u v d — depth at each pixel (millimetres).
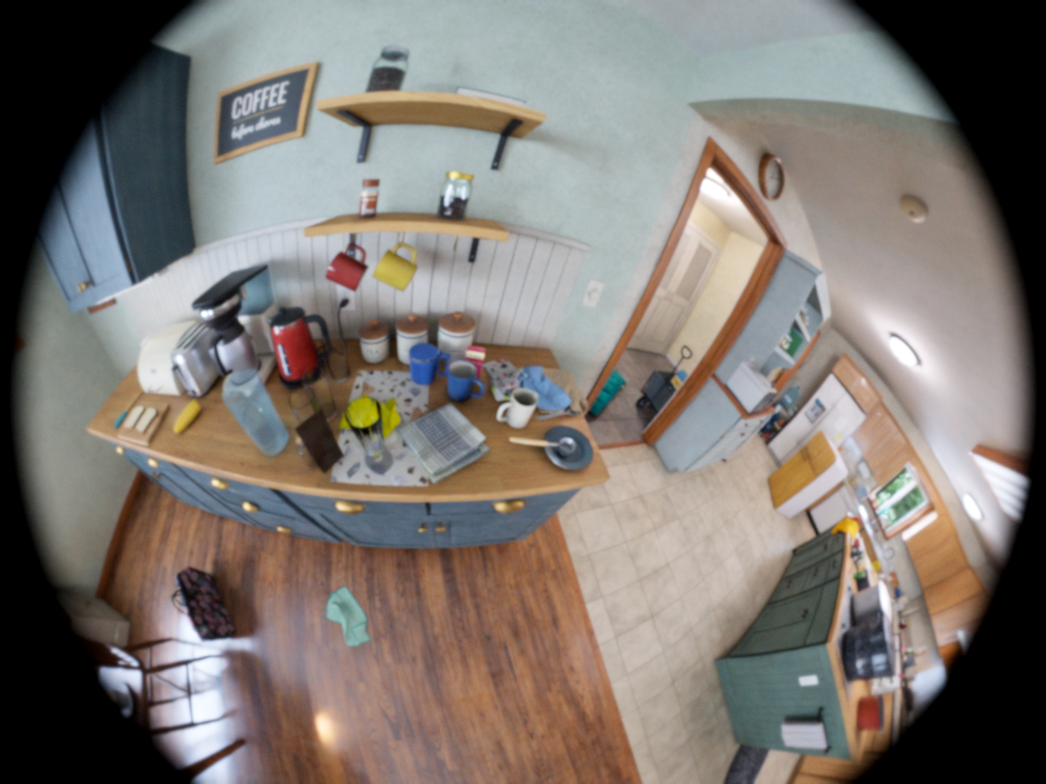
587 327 1038
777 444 2567
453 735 311
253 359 471
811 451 1573
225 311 303
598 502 1598
